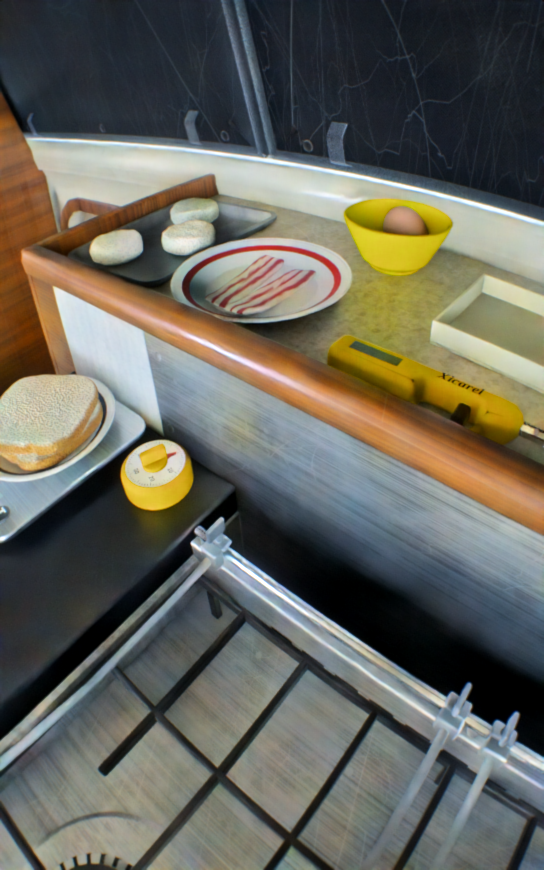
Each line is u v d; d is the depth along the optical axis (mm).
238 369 353
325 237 581
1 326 1130
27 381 481
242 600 378
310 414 326
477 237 511
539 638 289
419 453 279
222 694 351
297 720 335
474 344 373
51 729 314
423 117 484
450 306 406
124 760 313
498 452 264
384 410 293
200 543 388
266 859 267
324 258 495
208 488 446
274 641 342
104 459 450
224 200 706
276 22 498
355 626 431
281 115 598
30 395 462
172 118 724
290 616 340
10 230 1059
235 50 560
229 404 391
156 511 427
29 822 276
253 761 314
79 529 413
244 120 642
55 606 357
